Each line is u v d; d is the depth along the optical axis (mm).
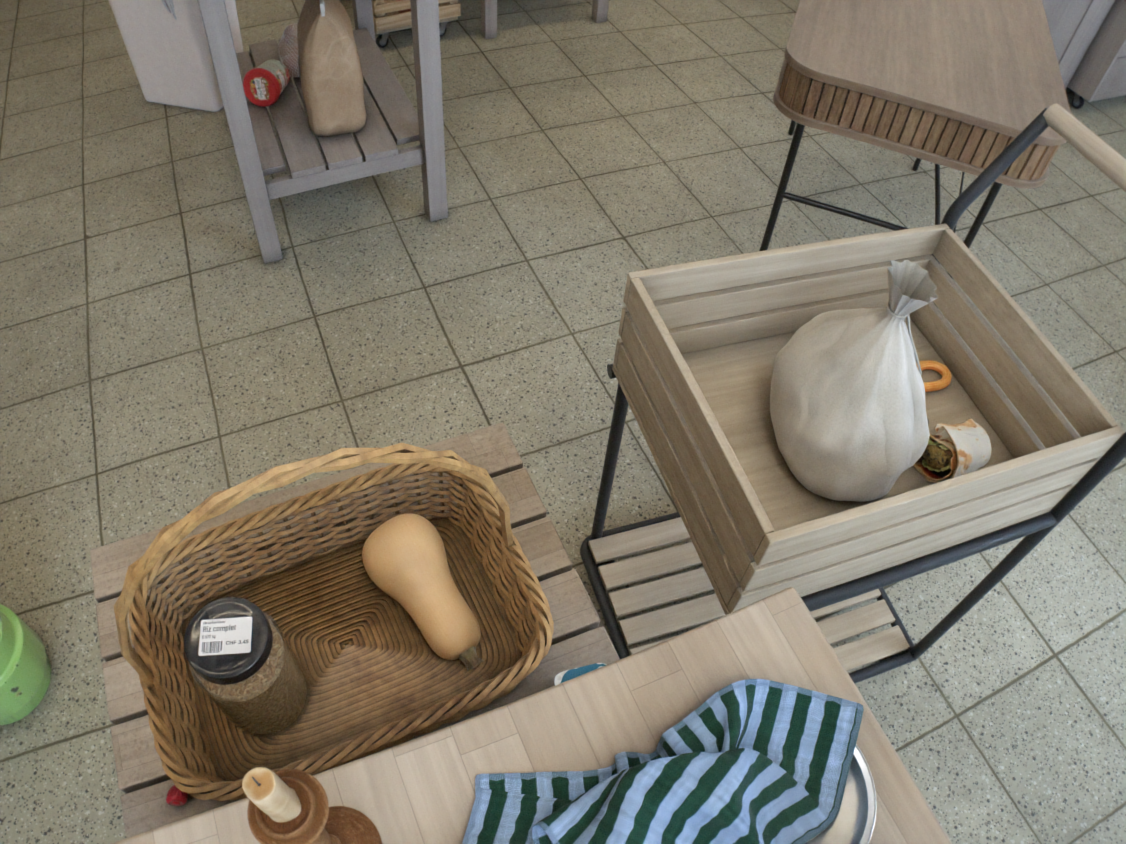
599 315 2083
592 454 1811
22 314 2020
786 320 1180
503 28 3081
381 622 903
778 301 1139
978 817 1334
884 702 1471
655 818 453
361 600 921
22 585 1540
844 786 499
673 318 1100
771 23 3247
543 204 2362
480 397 1899
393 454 659
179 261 2162
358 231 2258
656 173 2488
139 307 2047
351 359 1957
